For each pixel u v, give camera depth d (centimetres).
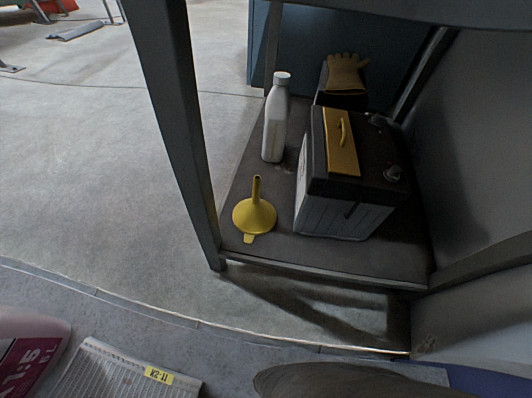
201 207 35.1
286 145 70.8
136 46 15.6
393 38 69.0
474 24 11.0
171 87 18.6
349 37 72.3
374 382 10.1
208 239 44.8
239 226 52.6
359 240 52.6
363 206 42.1
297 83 93.0
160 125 22.7
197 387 30.0
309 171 40.8
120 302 55.1
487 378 28.4
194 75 20.4
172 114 21.2
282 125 55.0
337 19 68.3
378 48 73.0
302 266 49.9
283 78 49.6
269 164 65.8
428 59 61.9
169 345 35.7
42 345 29.1
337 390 10.4
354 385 10.4
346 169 37.9
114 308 38.3
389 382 9.7
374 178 37.9
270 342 52.4
